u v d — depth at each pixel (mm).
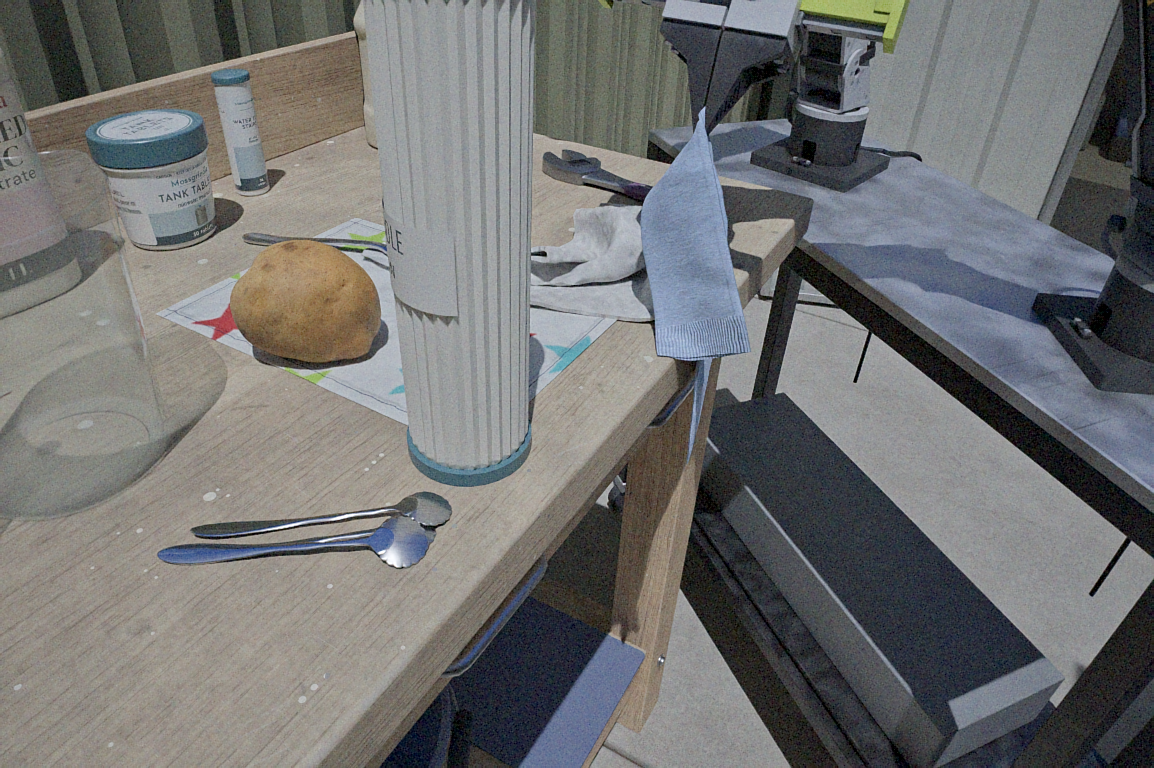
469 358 343
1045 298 709
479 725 945
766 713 1211
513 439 393
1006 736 956
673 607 1062
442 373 349
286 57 741
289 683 296
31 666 295
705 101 447
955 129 1960
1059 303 702
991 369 632
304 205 676
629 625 1041
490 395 363
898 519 1134
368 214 664
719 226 453
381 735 309
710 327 482
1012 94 1882
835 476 1208
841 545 1088
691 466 867
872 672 958
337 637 315
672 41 444
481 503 382
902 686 906
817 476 1207
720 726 1191
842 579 1036
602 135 1672
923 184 987
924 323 692
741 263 612
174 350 482
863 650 968
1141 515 527
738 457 1238
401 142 286
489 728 942
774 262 667
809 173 967
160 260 582
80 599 323
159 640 309
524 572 389
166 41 778
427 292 322
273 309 433
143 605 323
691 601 1390
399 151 288
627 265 558
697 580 1431
